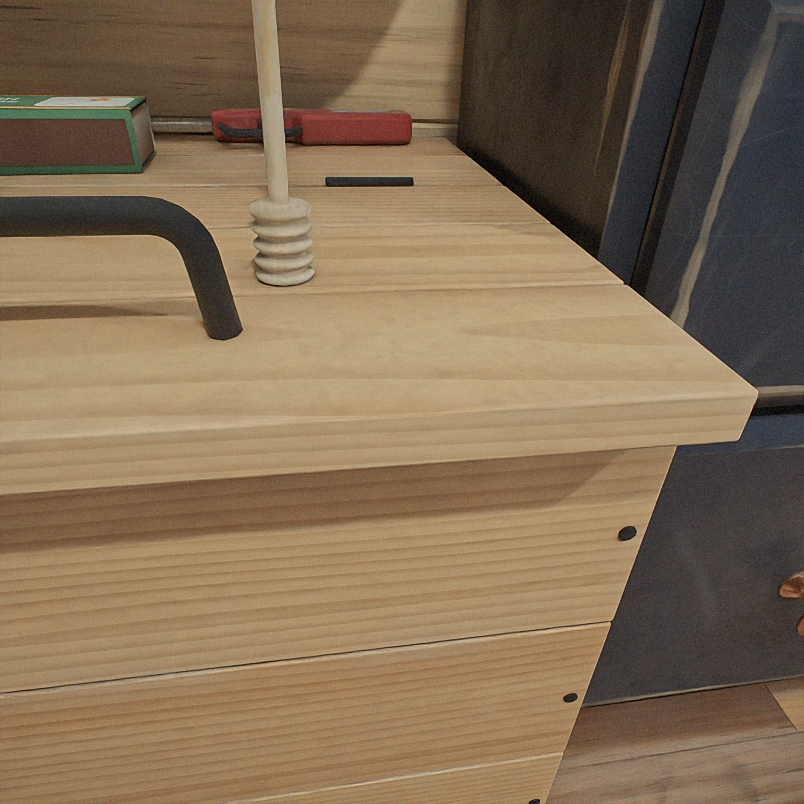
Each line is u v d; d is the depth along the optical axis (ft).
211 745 0.788
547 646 0.778
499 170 1.230
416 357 0.517
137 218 0.464
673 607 1.233
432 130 1.554
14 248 0.723
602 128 0.790
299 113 1.353
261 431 0.432
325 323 0.570
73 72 1.365
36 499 0.520
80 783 0.791
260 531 0.583
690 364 0.522
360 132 1.381
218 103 1.445
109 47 1.349
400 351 0.526
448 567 0.657
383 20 1.401
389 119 1.381
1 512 0.522
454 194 1.025
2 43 1.315
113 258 0.704
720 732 1.692
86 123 1.023
